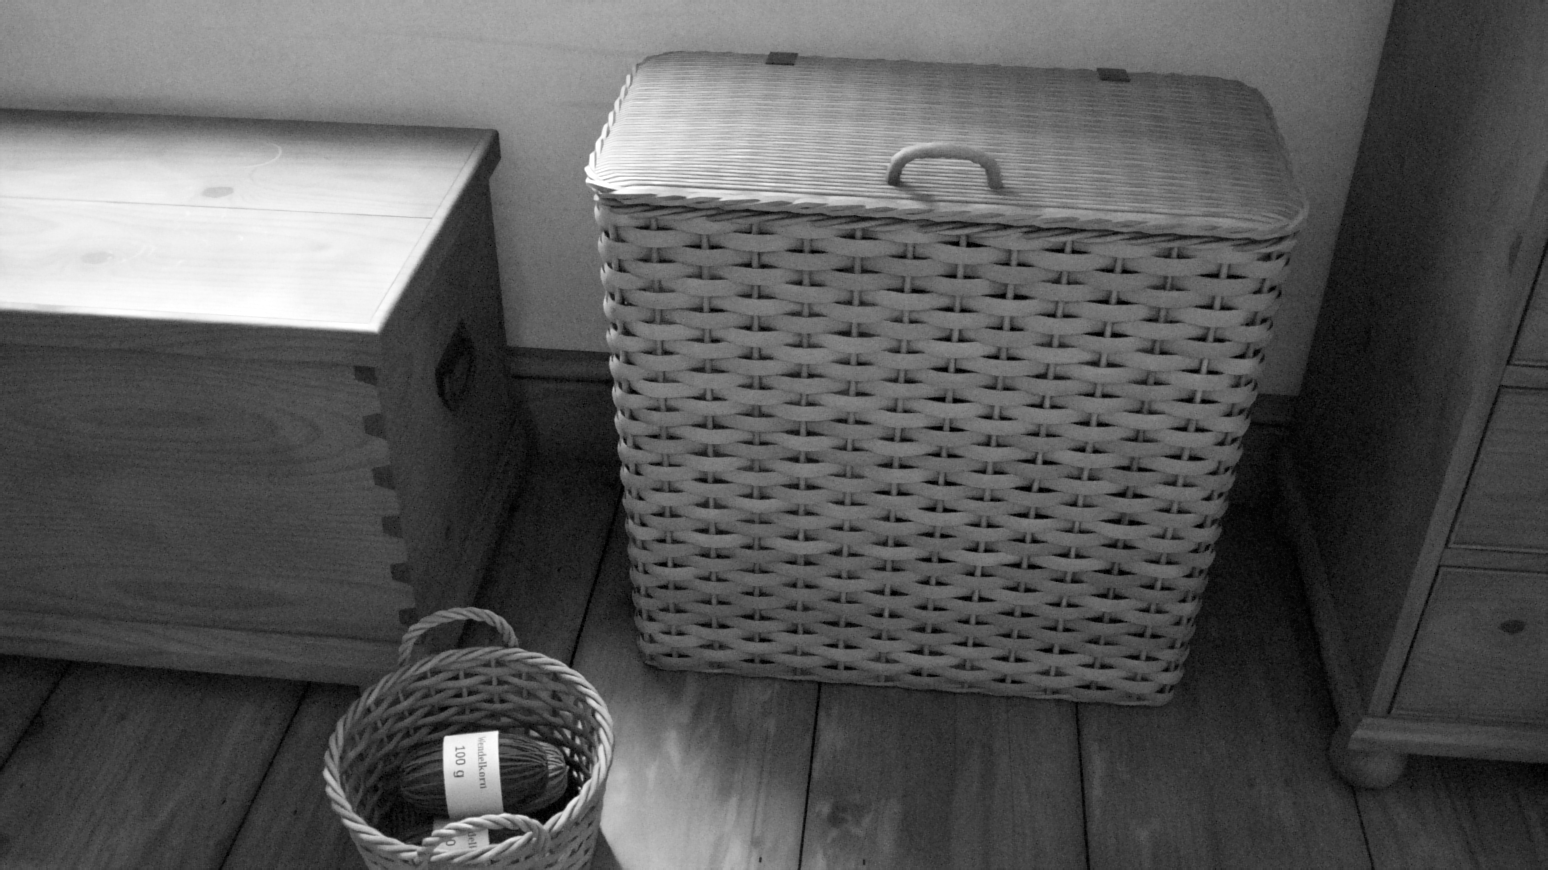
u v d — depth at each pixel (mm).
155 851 1509
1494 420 1291
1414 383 1427
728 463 1531
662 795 1576
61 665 1718
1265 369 1865
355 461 1469
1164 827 1544
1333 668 1584
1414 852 1518
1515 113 1220
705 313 1424
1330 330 1724
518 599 1817
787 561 1653
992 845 1526
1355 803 1570
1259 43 1630
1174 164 1381
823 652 1677
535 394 1974
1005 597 1599
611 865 1503
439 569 1647
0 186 1589
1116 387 1432
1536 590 1395
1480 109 1298
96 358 1428
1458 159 1345
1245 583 1848
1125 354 1408
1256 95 1536
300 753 1617
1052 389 1433
